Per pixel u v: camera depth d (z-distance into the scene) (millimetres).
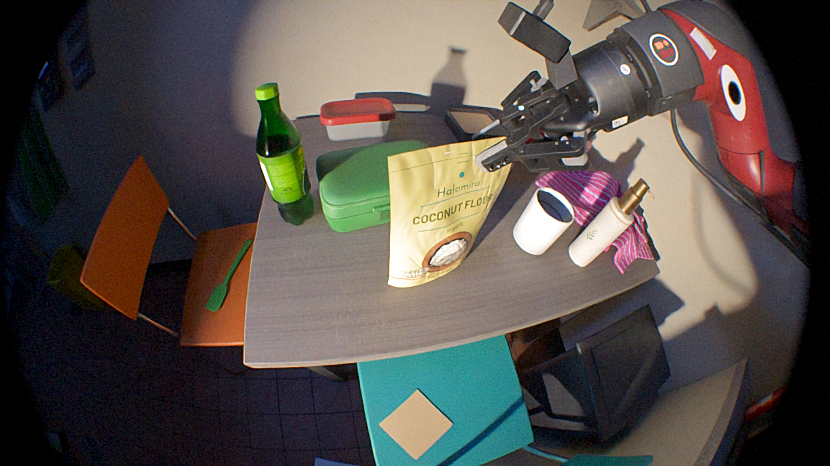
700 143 292
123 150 424
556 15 409
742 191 69
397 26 451
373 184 360
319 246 379
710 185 291
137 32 179
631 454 256
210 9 265
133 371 664
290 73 495
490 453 451
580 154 145
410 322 331
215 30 319
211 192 726
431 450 453
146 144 464
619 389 391
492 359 588
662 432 240
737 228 212
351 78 552
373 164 385
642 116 123
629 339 464
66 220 403
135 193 367
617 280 411
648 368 416
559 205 387
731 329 213
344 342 305
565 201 373
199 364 814
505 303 360
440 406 515
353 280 355
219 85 447
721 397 138
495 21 448
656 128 436
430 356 581
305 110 598
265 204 414
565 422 482
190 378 766
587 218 485
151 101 371
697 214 353
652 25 56
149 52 255
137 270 372
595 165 734
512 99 212
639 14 231
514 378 562
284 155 272
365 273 363
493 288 373
